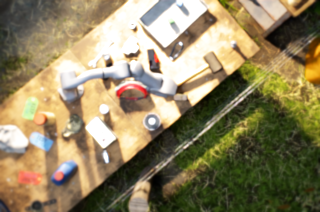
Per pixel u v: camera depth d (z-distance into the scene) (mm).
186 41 2555
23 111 2507
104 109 2444
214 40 2559
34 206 2467
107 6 3422
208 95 3386
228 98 3115
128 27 2554
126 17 2559
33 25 3400
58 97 2517
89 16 3413
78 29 3404
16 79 3367
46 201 2471
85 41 2544
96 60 2532
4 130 2456
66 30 3402
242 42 2561
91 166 2492
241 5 3443
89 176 2487
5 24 3396
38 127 2502
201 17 2567
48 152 2493
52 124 2487
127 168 3333
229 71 2547
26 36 3392
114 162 2496
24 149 2487
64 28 3403
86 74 2046
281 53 3149
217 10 2572
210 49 2554
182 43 2554
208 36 2560
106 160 2456
